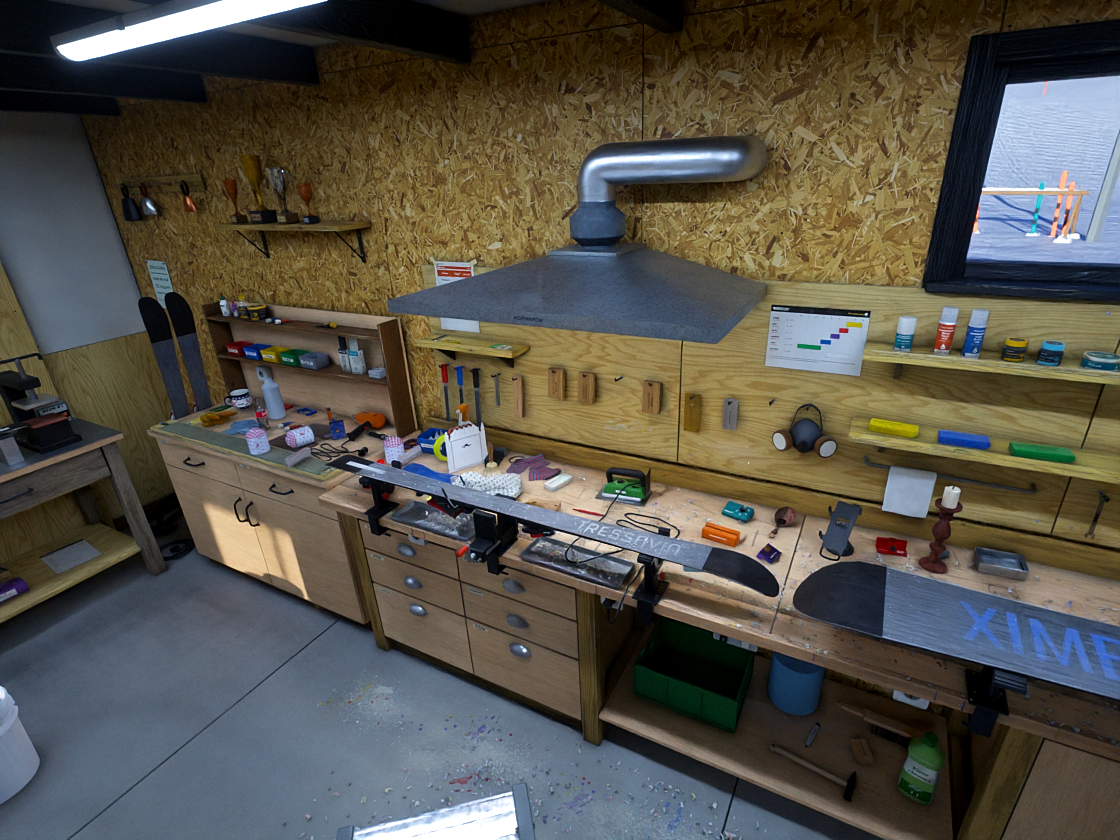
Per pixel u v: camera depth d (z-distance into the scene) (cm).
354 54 232.5
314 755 230.0
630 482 226.8
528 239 227.3
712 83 177.0
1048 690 139.0
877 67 156.9
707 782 213.7
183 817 209.3
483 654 241.9
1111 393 158.2
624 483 226.3
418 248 254.7
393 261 264.4
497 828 129.0
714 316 149.7
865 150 165.3
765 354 198.8
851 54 158.5
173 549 359.9
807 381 195.5
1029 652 127.8
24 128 314.7
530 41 197.8
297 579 298.2
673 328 147.4
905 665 147.6
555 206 216.6
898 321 175.9
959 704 138.7
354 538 254.2
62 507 351.3
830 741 208.5
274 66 227.3
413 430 293.8
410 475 214.8
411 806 209.9
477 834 128.0
